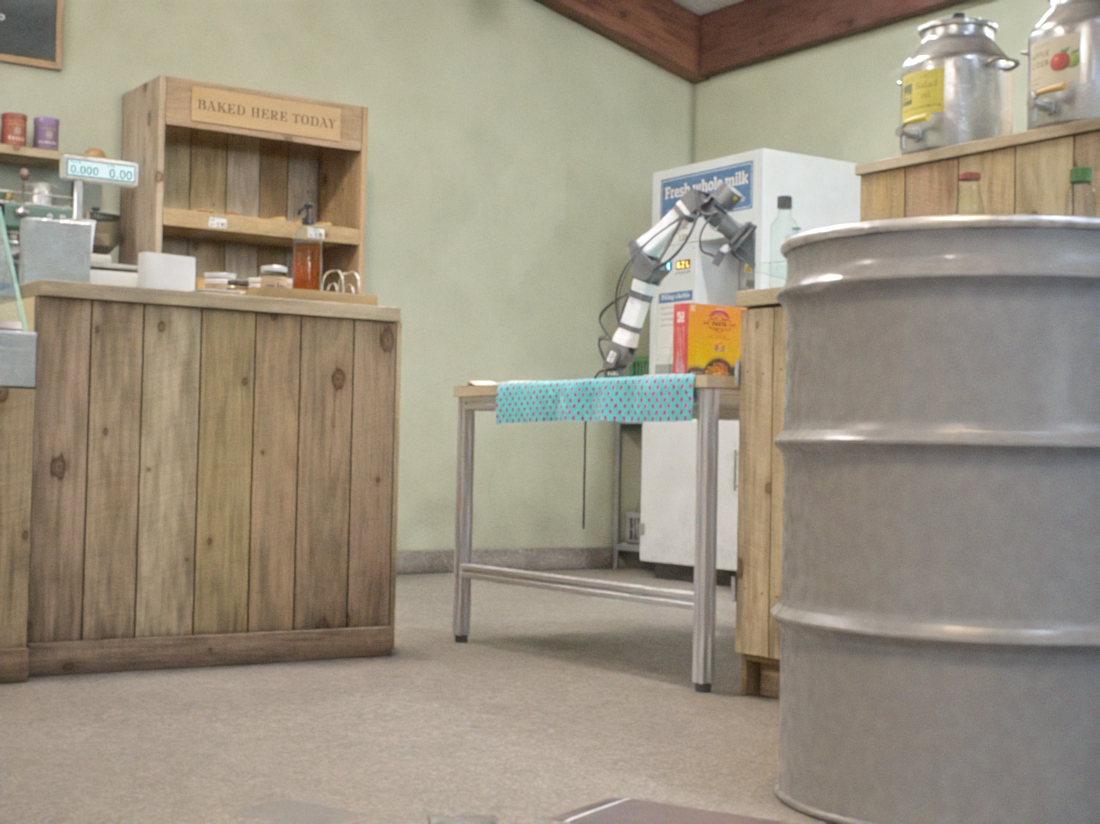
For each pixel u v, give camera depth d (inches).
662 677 150.50
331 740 113.82
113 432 147.62
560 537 293.72
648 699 136.47
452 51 282.47
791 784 95.27
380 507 162.83
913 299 88.71
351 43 271.47
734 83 302.50
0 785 96.58
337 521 160.13
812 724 93.00
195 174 254.94
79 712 123.76
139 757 106.15
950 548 87.23
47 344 144.40
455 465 281.56
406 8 277.47
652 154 306.82
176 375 151.05
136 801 92.88
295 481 157.66
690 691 141.75
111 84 248.37
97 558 146.63
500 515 286.59
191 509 151.68
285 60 264.68
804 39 282.69
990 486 86.72
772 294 137.09
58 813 89.47
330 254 262.08
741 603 139.58
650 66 306.86
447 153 281.59
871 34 272.84
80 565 145.76
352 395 161.46
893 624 88.41
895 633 87.88
